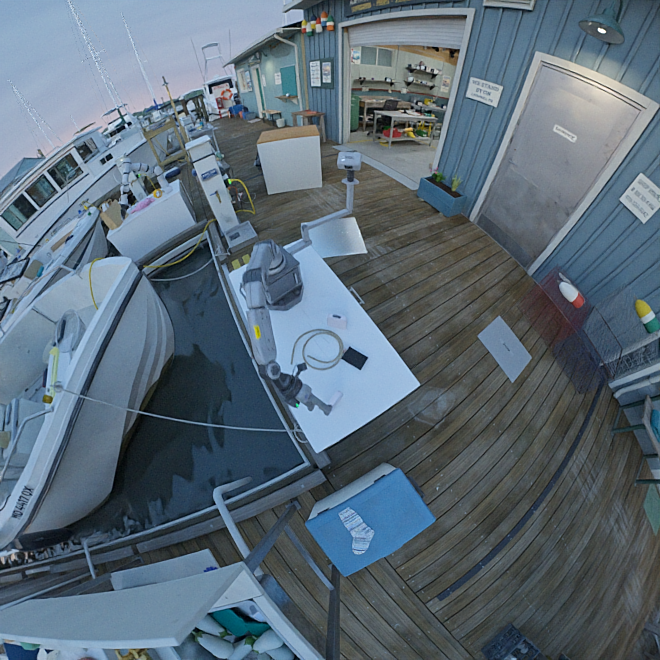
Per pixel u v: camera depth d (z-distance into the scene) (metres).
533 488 1.099
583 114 0.629
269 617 0.305
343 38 1.716
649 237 0.660
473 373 1.559
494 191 1.905
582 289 1.487
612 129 0.513
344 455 1.329
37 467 0.451
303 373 0.963
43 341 1.302
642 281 0.842
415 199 2.609
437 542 1.016
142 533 0.941
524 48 0.586
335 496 1.097
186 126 3.120
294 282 1.040
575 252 1.407
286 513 0.976
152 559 0.831
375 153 3.417
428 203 2.576
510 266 2.099
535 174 1.364
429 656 0.518
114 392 1.034
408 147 3.722
